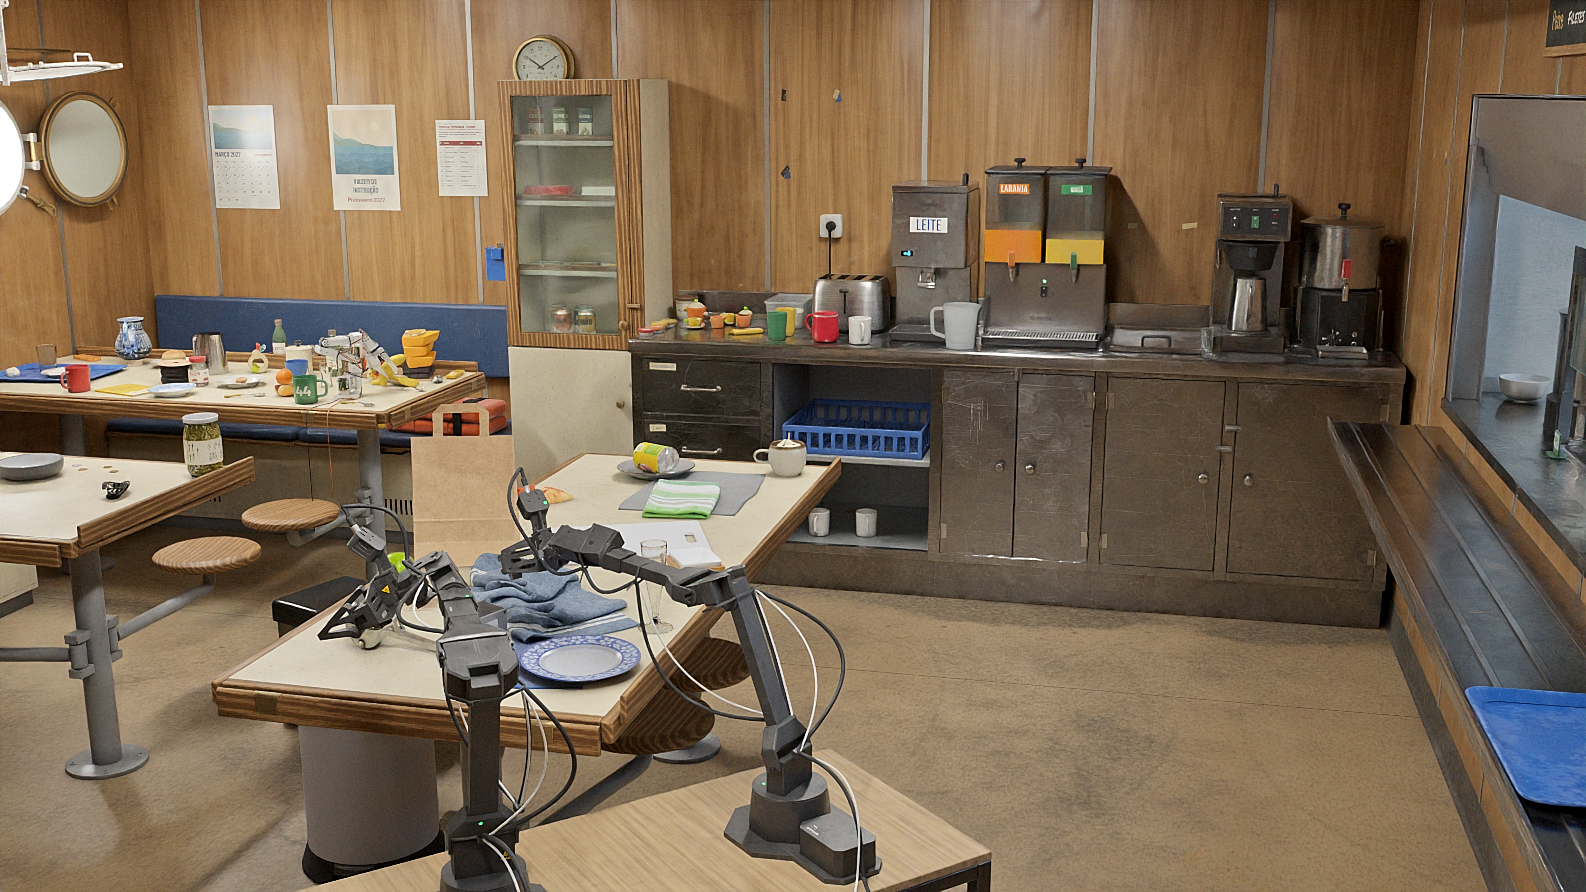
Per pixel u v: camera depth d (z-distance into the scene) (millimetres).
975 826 3738
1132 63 5389
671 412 5464
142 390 5263
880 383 5859
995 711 4433
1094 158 5493
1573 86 3113
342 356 5118
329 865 3449
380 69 6067
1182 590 5219
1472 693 2380
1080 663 4802
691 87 5785
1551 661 2564
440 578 2299
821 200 5764
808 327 5364
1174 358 4998
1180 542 5134
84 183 5967
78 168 5932
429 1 5955
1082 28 5403
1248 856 3582
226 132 6285
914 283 5501
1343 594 5092
